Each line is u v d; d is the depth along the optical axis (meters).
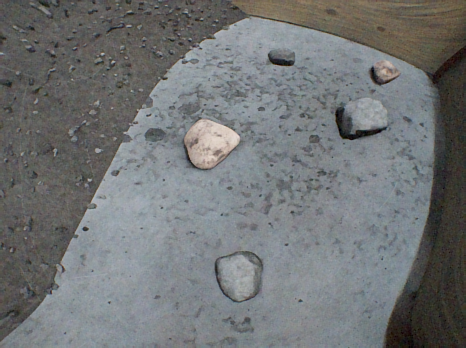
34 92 0.343
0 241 0.287
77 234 0.346
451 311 0.252
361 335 0.280
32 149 0.338
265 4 0.565
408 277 0.319
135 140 0.423
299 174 0.397
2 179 0.307
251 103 0.466
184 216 0.361
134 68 0.461
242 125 0.442
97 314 0.292
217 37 0.563
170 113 0.452
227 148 0.366
